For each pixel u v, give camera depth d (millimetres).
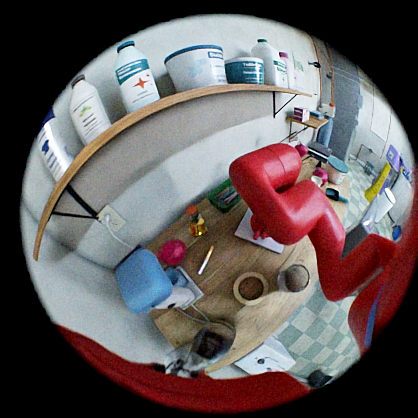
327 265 177
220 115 412
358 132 1342
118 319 235
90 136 112
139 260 203
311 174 604
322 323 647
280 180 219
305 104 762
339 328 496
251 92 405
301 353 495
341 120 955
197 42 109
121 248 431
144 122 260
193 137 408
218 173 611
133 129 250
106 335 124
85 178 210
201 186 585
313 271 339
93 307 171
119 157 269
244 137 575
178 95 130
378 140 847
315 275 328
